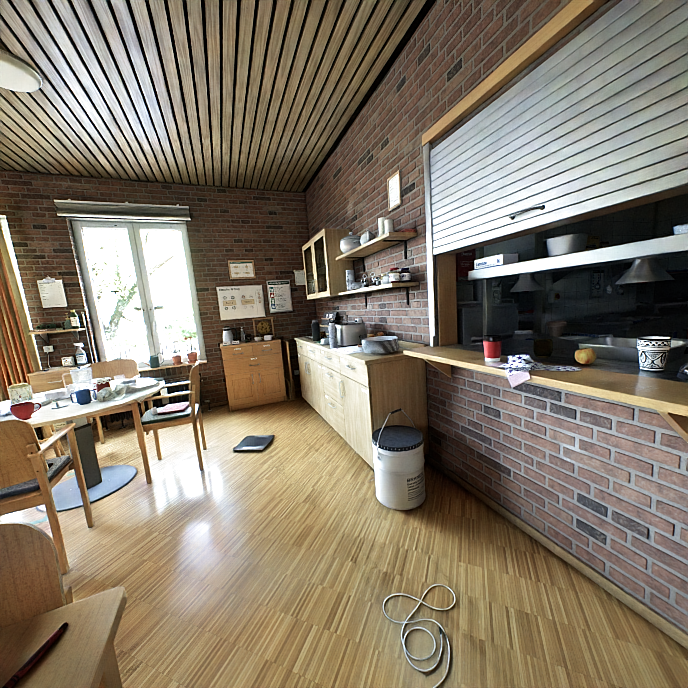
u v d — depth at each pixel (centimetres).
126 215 351.3
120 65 196.6
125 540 175.7
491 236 151.4
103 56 189.2
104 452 296.8
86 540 178.4
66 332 346.7
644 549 112.3
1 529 59.7
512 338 210.6
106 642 50.2
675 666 100.3
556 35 114.2
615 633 110.5
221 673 107.4
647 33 92.7
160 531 180.5
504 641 110.3
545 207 125.8
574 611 118.7
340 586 136.1
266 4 164.6
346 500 194.8
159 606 134.0
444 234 181.5
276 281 428.6
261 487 216.6
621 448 114.5
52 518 150.9
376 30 185.1
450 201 173.8
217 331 406.9
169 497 213.7
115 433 344.9
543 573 135.1
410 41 192.8
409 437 189.2
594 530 127.4
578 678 98.8
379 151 240.8
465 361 150.6
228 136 282.4
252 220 409.2
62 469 170.8
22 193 320.8
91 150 289.4
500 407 163.4
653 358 107.1
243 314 416.2
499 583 132.0
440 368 191.9
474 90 147.9
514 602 123.6
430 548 152.8
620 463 115.4
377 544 157.8
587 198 111.8
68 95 219.0
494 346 143.4
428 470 221.4
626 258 118.9
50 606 60.5
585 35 106.7
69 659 48.1
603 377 107.7
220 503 202.2
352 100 246.6
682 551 102.7
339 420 269.3
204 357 412.4
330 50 196.7
